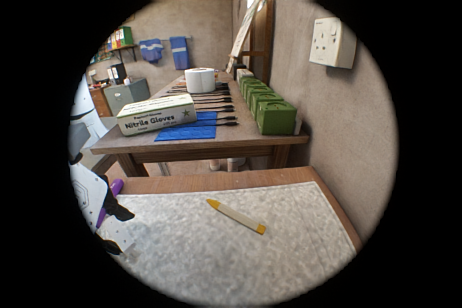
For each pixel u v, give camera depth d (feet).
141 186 1.030
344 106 0.832
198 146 1.189
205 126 1.375
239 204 0.899
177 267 0.605
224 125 1.411
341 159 0.887
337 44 0.656
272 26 1.843
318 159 1.136
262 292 0.520
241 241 0.715
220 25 6.964
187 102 1.344
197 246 0.692
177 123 1.377
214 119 1.500
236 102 1.998
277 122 1.177
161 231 0.750
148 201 0.910
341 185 0.887
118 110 7.081
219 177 1.107
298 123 1.179
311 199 0.912
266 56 2.032
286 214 0.834
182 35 7.061
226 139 1.195
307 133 1.283
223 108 1.806
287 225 0.778
